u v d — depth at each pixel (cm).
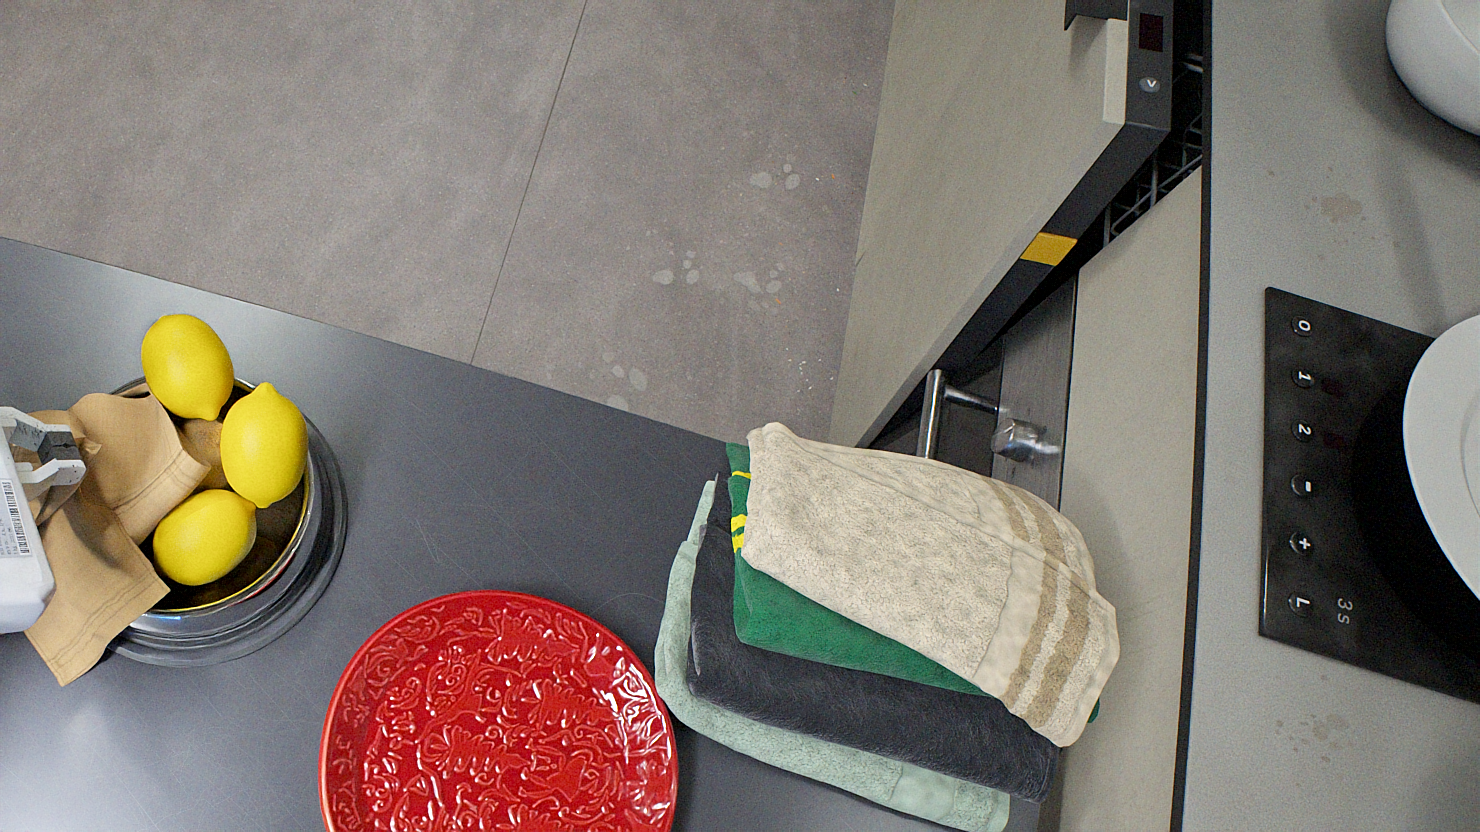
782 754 58.1
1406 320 67.0
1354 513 62.0
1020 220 89.3
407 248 173.0
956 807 56.8
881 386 126.2
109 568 57.3
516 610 60.1
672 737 57.4
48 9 190.1
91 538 57.0
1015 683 54.8
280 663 61.5
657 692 58.2
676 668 57.2
